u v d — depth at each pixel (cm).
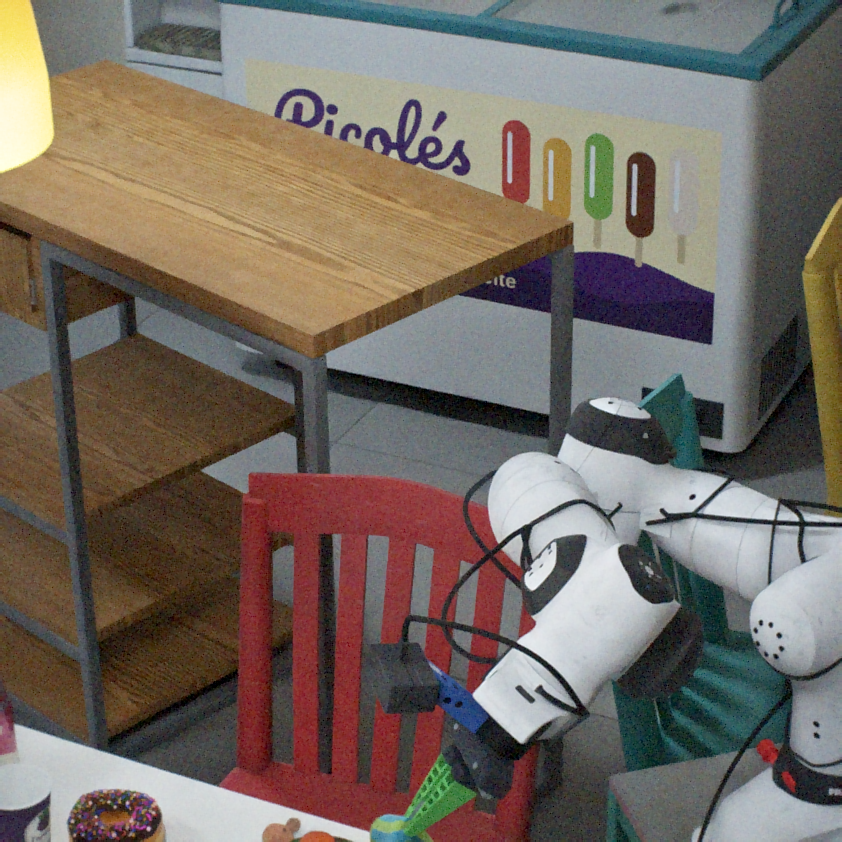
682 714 315.9
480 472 462.2
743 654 328.5
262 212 328.8
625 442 250.5
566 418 339.3
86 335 518.2
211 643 397.3
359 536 292.5
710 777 266.9
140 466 368.2
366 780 373.8
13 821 232.4
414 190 335.3
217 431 378.2
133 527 394.4
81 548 354.5
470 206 329.9
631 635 206.4
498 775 209.9
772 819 246.3
